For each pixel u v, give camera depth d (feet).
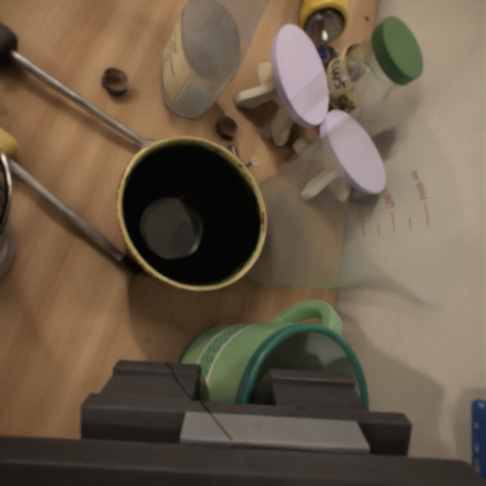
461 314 0.783
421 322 0.858
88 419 0.243
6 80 0.723
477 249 0.810
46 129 0.747
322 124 0.998
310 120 0.961
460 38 1.129
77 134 0.781
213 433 0.223
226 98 1.040
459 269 0.828
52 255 0.707
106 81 0.843
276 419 0.241
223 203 0.807
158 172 0.725
